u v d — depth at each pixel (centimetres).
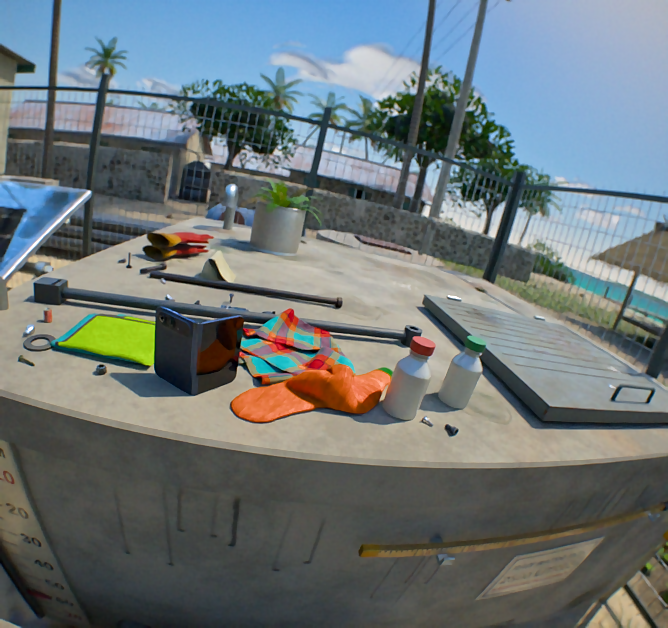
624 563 83.9
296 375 56.9
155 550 51.2
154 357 48.3
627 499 63.6
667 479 59.3
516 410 63.4
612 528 68.5
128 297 65.5
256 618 63.3
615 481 53.9
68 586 54.7
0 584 66.1
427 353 50.4
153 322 63.1
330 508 49.5
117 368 47.8
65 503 46.0
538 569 68.5
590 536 67.4
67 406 37.1
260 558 53.4
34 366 41.7
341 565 56.2
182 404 44.6
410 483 45.0
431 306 116.7
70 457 38.8
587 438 56.9
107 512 47.0
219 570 54.3
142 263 99.6
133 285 81.0
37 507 46.2
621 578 91.2
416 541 55.5
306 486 43.2
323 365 61.8
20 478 42.2
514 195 240.7
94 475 43.9
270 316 74.2
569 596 85.0
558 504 57.9
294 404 49.7
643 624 83.2
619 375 85.7
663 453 54.8
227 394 49.5
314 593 59.9
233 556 52.8
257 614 62.4
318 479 42.9
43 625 61.9
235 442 40.5
